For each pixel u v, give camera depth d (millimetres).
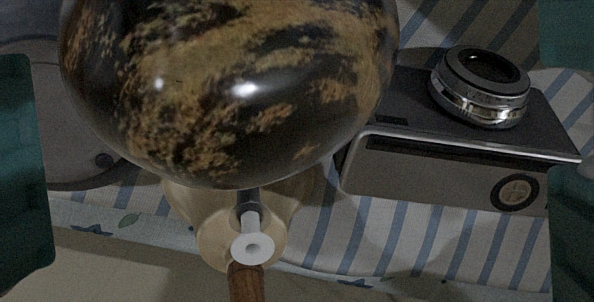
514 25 400
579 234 59
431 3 388
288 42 160
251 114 155
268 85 156
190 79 148
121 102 152
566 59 60
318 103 167
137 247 578
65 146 360
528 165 365
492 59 390
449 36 400
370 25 185
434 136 357
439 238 478
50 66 336
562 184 64
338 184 447
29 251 65
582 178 61
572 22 56
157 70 148
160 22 150
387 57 195
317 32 167
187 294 560
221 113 151
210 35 151
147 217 448
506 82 368
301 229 463
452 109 370
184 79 148
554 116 398
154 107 149
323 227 464
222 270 399
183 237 459
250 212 309
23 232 65
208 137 153
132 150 156
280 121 160
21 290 511
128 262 563
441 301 514
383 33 192
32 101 68
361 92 183
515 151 363
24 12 328
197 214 393
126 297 538
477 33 400
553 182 65
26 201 67
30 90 68
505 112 367
